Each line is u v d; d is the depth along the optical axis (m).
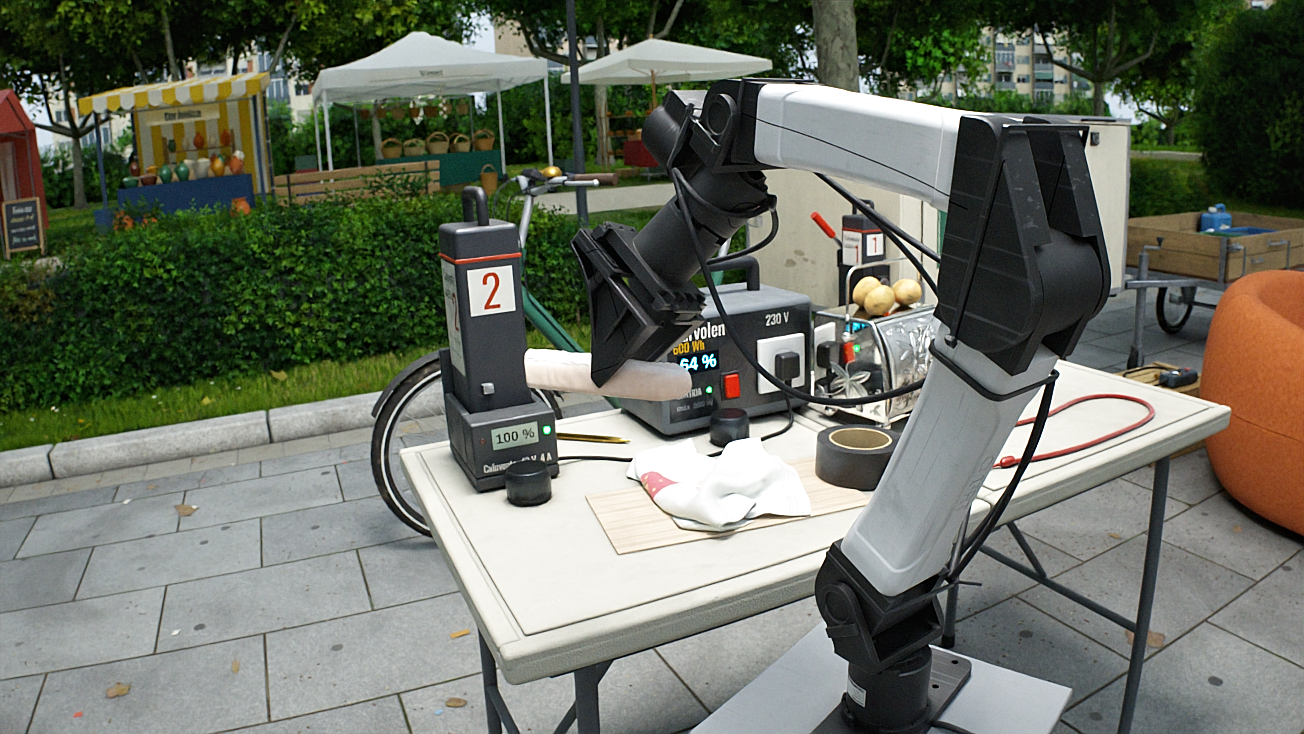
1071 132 0.440
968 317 0.436
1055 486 1.016
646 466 1.096
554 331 2.469
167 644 1.939
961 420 0.476
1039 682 0.628
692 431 1.278
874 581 0.548
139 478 3.070
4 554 2.393
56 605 2.095
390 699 1.756
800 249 2.914
